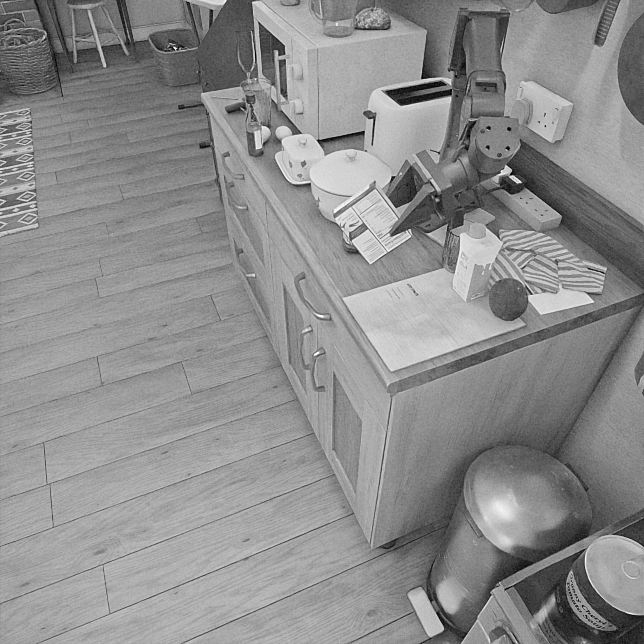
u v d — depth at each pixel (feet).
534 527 3.498
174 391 6.817
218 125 5.552
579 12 3.587
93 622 4.946
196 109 12.581
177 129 11.873
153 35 13.934
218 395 6.769
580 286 3.649
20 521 5.624
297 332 5.309
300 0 5.458
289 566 5.299
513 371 3.656
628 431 4.267
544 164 4.206
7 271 8.489
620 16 3.323
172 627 4.917
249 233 6.130
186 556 5.370
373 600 5.074
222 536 5.512
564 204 4.133
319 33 4.743
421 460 4.032
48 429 6.425
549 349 3.652
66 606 5.044
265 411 6.596
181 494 5.836
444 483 4.538
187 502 5.772
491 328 3.407
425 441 3.838
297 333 5.322
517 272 3.735
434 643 4.816
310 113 4.894
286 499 5.793
